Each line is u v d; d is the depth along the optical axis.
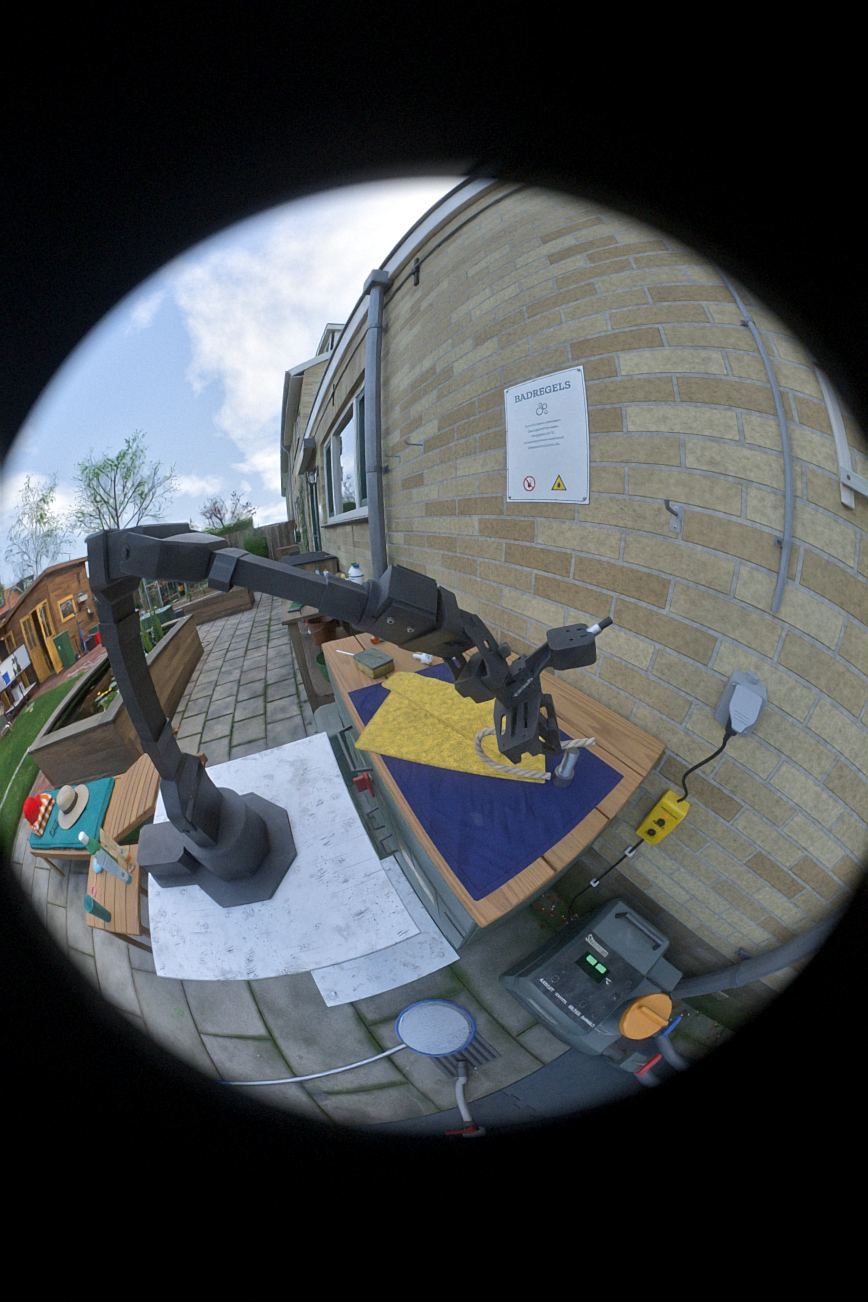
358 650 0.775
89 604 3.799
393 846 0.812
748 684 0.234
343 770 1.294
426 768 0.408
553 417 0.417
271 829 0.326
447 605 0.238
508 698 0.300
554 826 0.304
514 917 0.742
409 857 0.500
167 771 0.187
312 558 2.677
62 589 2.341
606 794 0.334
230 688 2.174
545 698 0.333
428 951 0.626
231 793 0.300
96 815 0.468
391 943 0.207
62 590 2.346
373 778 0.541
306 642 2.401
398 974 0.533
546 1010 0.228
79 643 3.268
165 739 0.191
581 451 0.406
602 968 0.285
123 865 0.330
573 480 0.450
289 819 0.357
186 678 2.201
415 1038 0.284
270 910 0.217
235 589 4.427
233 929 0.172
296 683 2.286
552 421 0.424
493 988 0.476
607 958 0.306
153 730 0.173
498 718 0.308
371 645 0.802
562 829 0.298
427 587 0.226
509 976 0.421
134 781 0.705
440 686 0.576
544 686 0.596
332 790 0.418
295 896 0.246
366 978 0.503
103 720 0.805
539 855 0.270
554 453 0.459
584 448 0.397
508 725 0.284
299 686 2.226
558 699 0.551
